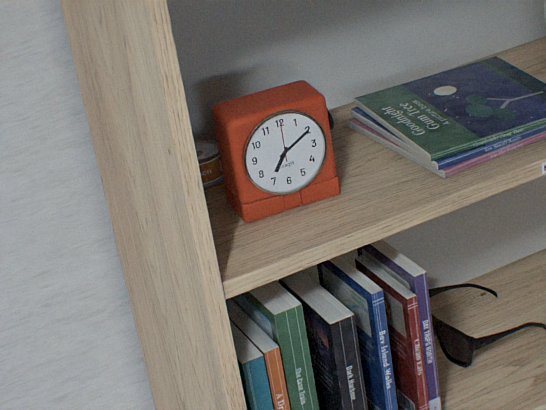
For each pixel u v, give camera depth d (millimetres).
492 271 1813
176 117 1168
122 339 1609
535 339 1647
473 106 1475
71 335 1575
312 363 1484
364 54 1596
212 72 1511
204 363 1339
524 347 1635
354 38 1582
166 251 1330
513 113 1441
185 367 1421
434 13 1621
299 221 1347
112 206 1488
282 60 1547
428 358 1479
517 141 1417
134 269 1491
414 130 1441
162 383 1556
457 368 1618
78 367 1595
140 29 1157
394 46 1612
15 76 1427
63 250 1529
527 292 1749
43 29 1423
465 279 1800
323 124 1347
